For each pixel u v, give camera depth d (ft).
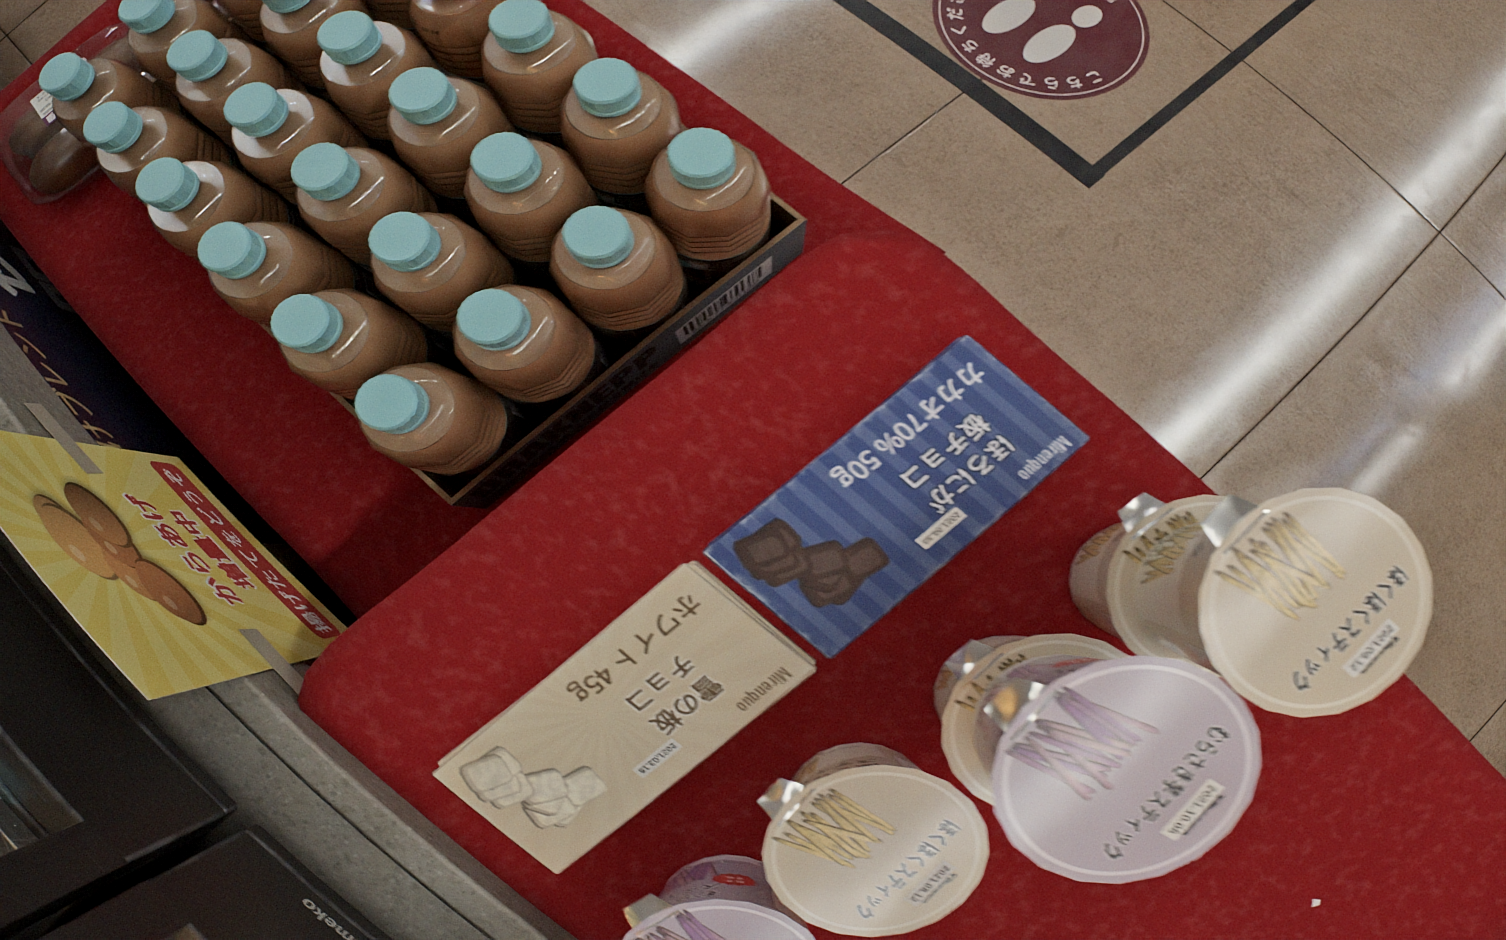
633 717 1.475
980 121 4.270
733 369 1.591
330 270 1.865
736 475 1.600
